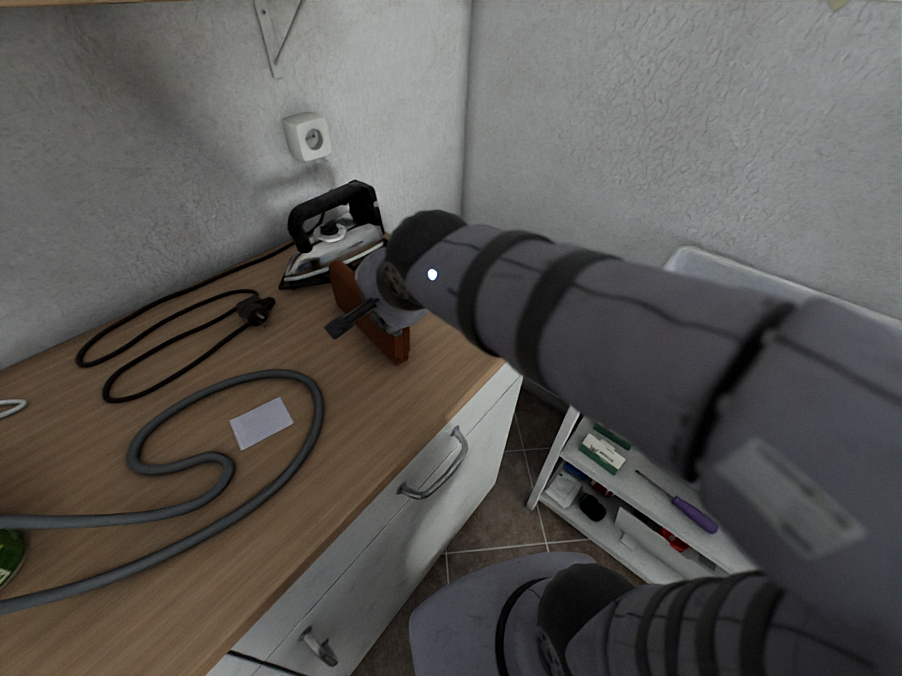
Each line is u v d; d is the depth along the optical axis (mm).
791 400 101
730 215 848
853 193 711
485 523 1260
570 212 1086
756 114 736
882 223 708
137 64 548
